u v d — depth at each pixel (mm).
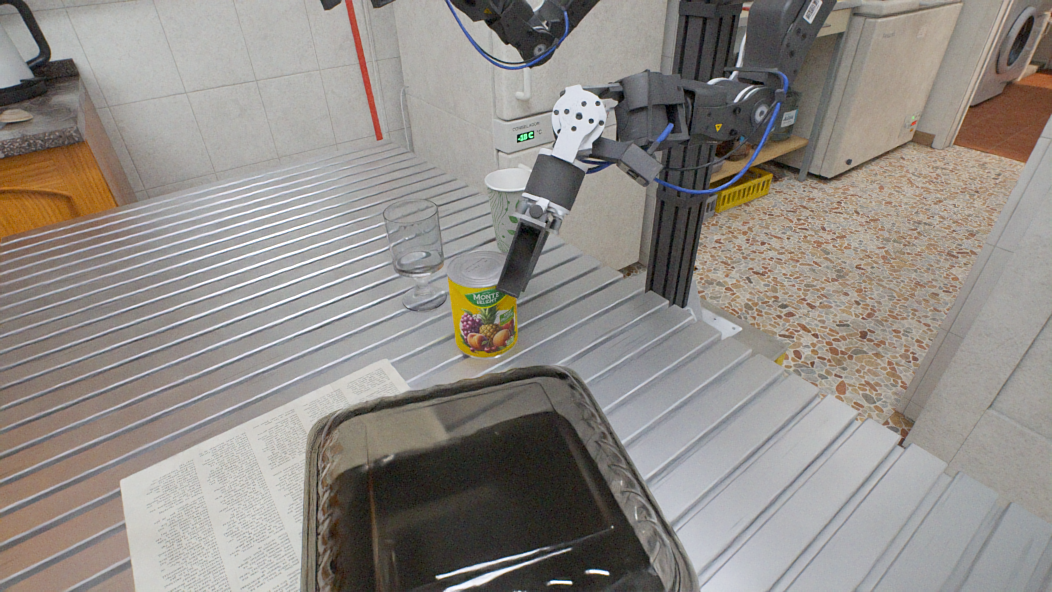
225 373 603
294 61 1658
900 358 1674
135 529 444
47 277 788
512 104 1399
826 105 2589
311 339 649
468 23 1390
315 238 862
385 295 722
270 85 1650
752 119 603
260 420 543
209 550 428
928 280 2025
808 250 2232
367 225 894
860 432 507
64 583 407
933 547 411
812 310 1893
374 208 947
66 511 459
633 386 568
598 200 1769
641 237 2130
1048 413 1095
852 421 528
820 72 2598
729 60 768
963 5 2830
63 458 514
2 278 790
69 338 663
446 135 1726
